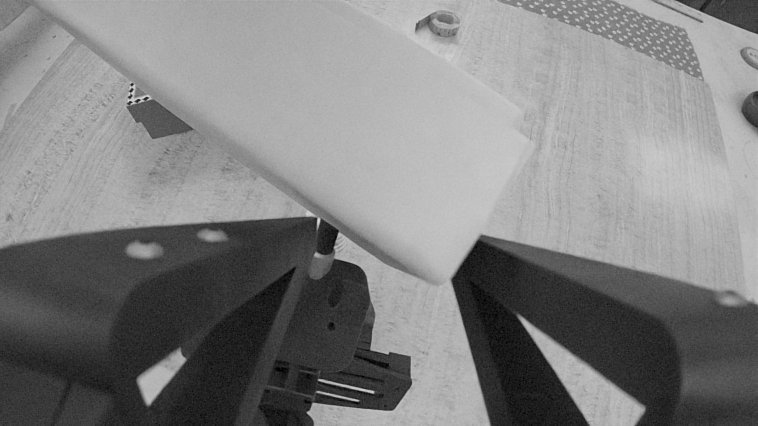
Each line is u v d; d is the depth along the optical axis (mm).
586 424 63
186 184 427
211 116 58
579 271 56
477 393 358
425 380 361
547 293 57
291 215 420
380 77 59
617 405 356
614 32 599
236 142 59
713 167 495
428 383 360
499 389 70
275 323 78
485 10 584
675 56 596
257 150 58
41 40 525
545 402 66
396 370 258
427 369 365
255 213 419
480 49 543
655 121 518
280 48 59
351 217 58
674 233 443
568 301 51
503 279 72
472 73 521
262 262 66
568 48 564
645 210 453
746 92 583
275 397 207
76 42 520
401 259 58
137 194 418
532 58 545
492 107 62
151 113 406
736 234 450
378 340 374
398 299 391
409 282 399
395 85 59
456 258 57
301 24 59
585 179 464
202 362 67
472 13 577
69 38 527
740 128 540
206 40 59
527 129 488
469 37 552
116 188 420
